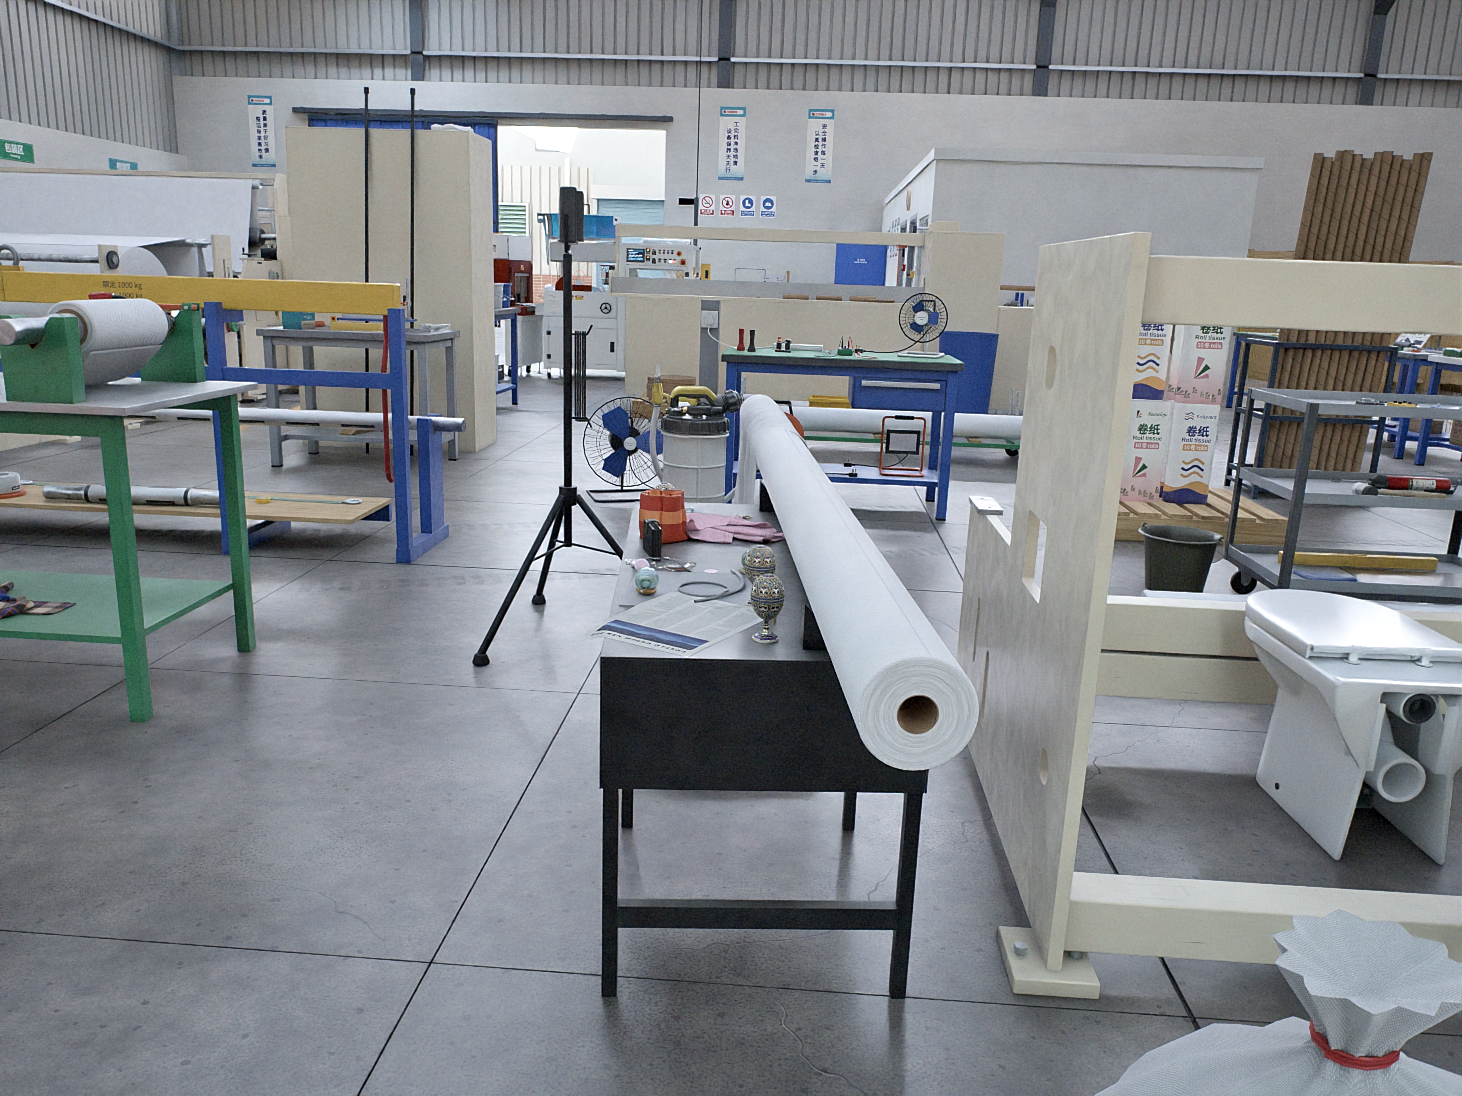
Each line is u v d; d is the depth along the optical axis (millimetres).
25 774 2541
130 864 2180
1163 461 5641
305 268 7016
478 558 4586
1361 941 912
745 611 1920
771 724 1716
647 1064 1678
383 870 2192
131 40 20439
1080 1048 1746
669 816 2452
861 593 1475
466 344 7063
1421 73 20412
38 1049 1661
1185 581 4333
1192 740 2968
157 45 21258
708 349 5927
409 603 3940
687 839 2355
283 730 2832
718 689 1699
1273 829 2487
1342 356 6345
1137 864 2315
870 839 2381
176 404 2833
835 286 10039
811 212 21599
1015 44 20774
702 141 21420
